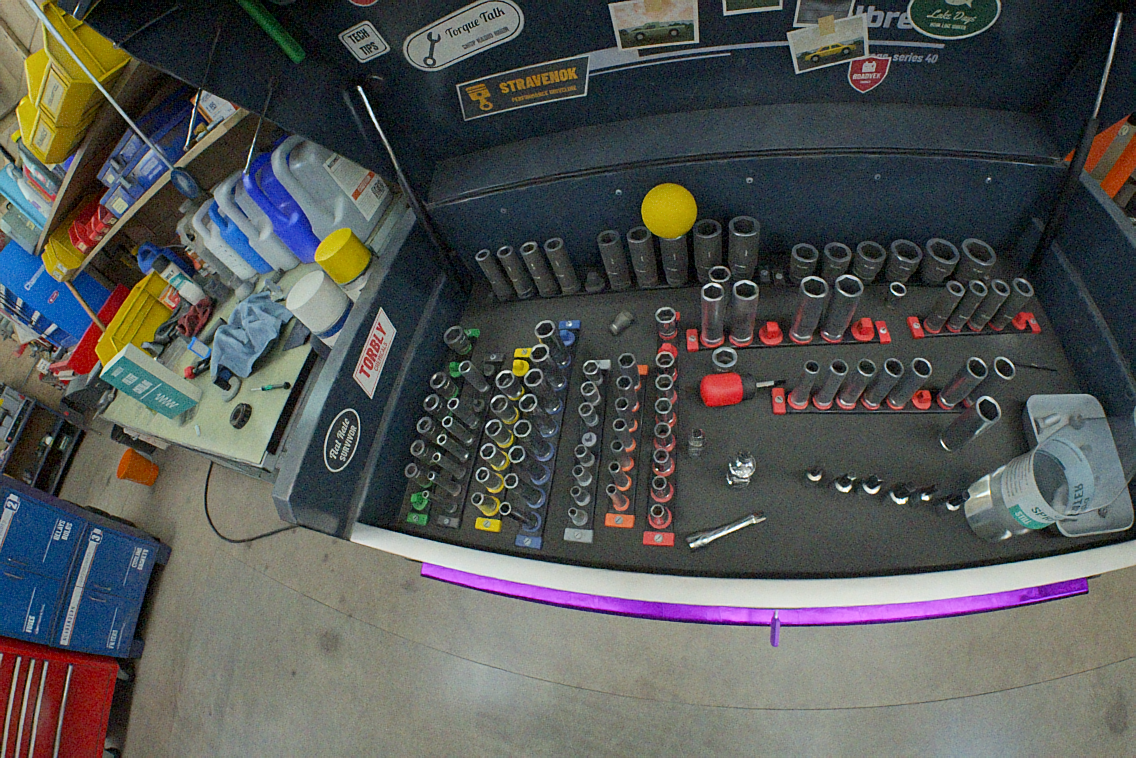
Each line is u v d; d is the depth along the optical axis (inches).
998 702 23.10
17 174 24.49
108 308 52.01
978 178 12.38
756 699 34.33
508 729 39.35
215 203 32.80
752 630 38.80
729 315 18.36
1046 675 21.70
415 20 12.35
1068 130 9.08
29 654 32.63
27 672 30.97
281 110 11.70
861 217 16.23
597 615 45.03
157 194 41.33
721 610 14.06
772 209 17.23
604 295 21.31
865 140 13.67
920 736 25.20
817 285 14.19
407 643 48.66
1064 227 10.85
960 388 11.26
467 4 11.84
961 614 10.47
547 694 40.95
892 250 15.11
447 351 22.34
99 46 13.20
